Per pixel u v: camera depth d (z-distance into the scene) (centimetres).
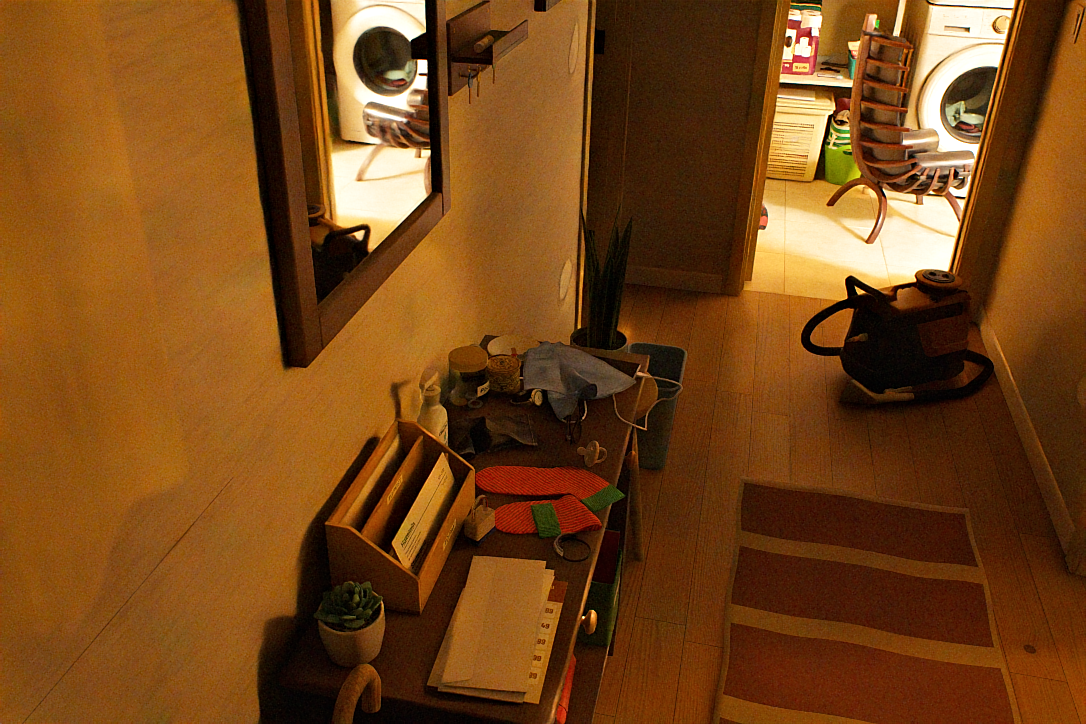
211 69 88.7
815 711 213.2
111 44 74.6
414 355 158.0
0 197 65.3
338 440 130.4
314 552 127.1
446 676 116.5
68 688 79.5
